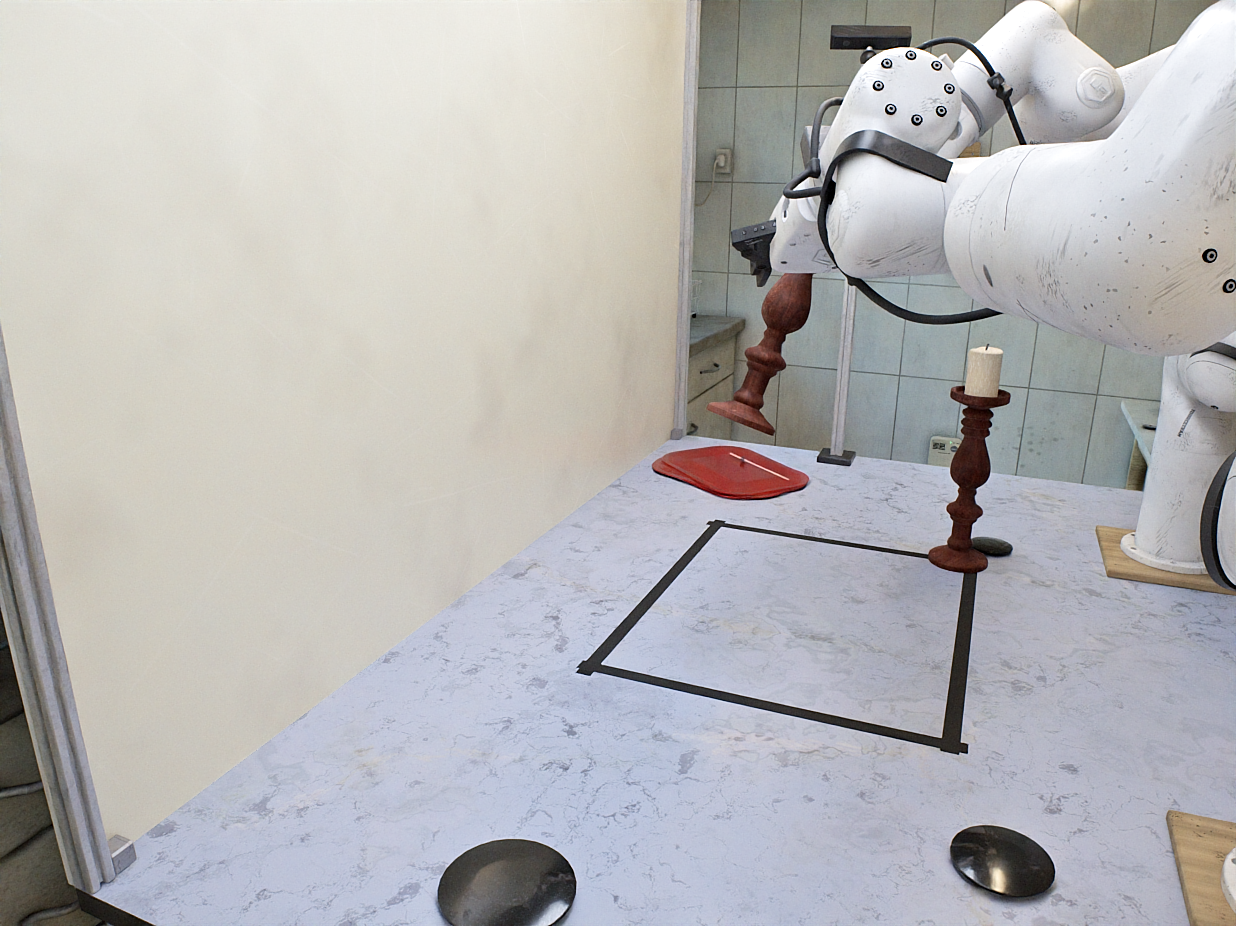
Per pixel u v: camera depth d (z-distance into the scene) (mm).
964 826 685
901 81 572
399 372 891
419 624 983
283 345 736
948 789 729
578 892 618
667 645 955
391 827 677
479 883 610
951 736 800
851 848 662
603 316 1344
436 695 855
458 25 902
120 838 629
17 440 513
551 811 699
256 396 716
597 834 675
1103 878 630
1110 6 2462
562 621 1004
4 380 501
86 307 565
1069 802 711
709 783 735
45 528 558
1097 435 2795
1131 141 327
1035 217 367
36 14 505
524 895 600
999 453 2927
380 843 660
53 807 585
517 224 1070
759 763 761
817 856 654
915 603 1057
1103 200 328
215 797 703
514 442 1135
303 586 798
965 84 880
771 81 2876
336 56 746
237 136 661
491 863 629
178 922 580
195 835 661
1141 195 316
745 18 2852
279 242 716
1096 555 1200
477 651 937
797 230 726
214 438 680
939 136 575
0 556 525
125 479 610
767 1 2812
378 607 908
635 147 1374
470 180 963
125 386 600
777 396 3165
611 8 1230
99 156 558
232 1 637
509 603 1044
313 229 751
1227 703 849
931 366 2935
